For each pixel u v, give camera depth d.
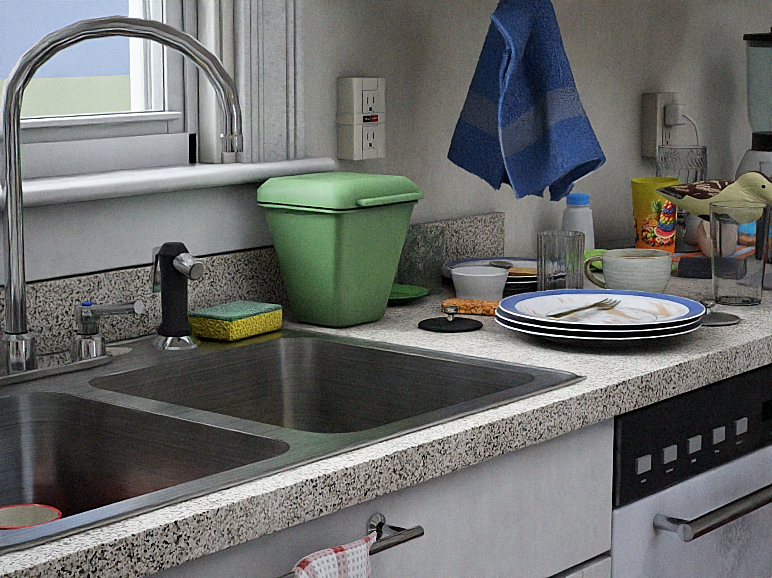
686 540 1.978
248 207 2.263
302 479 1.482
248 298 2.276
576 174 2.345
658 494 2.022
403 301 2.366
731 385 2.130
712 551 2.144
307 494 1.484
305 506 1.484
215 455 1.667
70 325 2.039
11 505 1.753
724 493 2.154
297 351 2.118
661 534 2.036
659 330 2.056
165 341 2.041
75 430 1.798
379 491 1.563
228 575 1.449
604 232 2.997
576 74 2.876
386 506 1.610
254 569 1.474
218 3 2.209
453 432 1.650
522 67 2.335
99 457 1.777
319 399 2.116
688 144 3.198
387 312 2.312
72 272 2.037
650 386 1.933
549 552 1.843
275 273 2.313
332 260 2.153
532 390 1.812
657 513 2.023
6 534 1.314
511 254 2.780
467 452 1.666
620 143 3.009
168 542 1.357
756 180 2.573
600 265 2.669
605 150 2.972
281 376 2.115
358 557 1.501
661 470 2.012
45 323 2.009
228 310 2.120
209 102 2.229
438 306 2.360
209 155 2.241
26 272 1.983
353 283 2.176
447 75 2.597
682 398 2.035
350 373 2.081
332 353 2.098
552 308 2.207
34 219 1.984
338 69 2.400
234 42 2.231
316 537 1.534
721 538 2.160
